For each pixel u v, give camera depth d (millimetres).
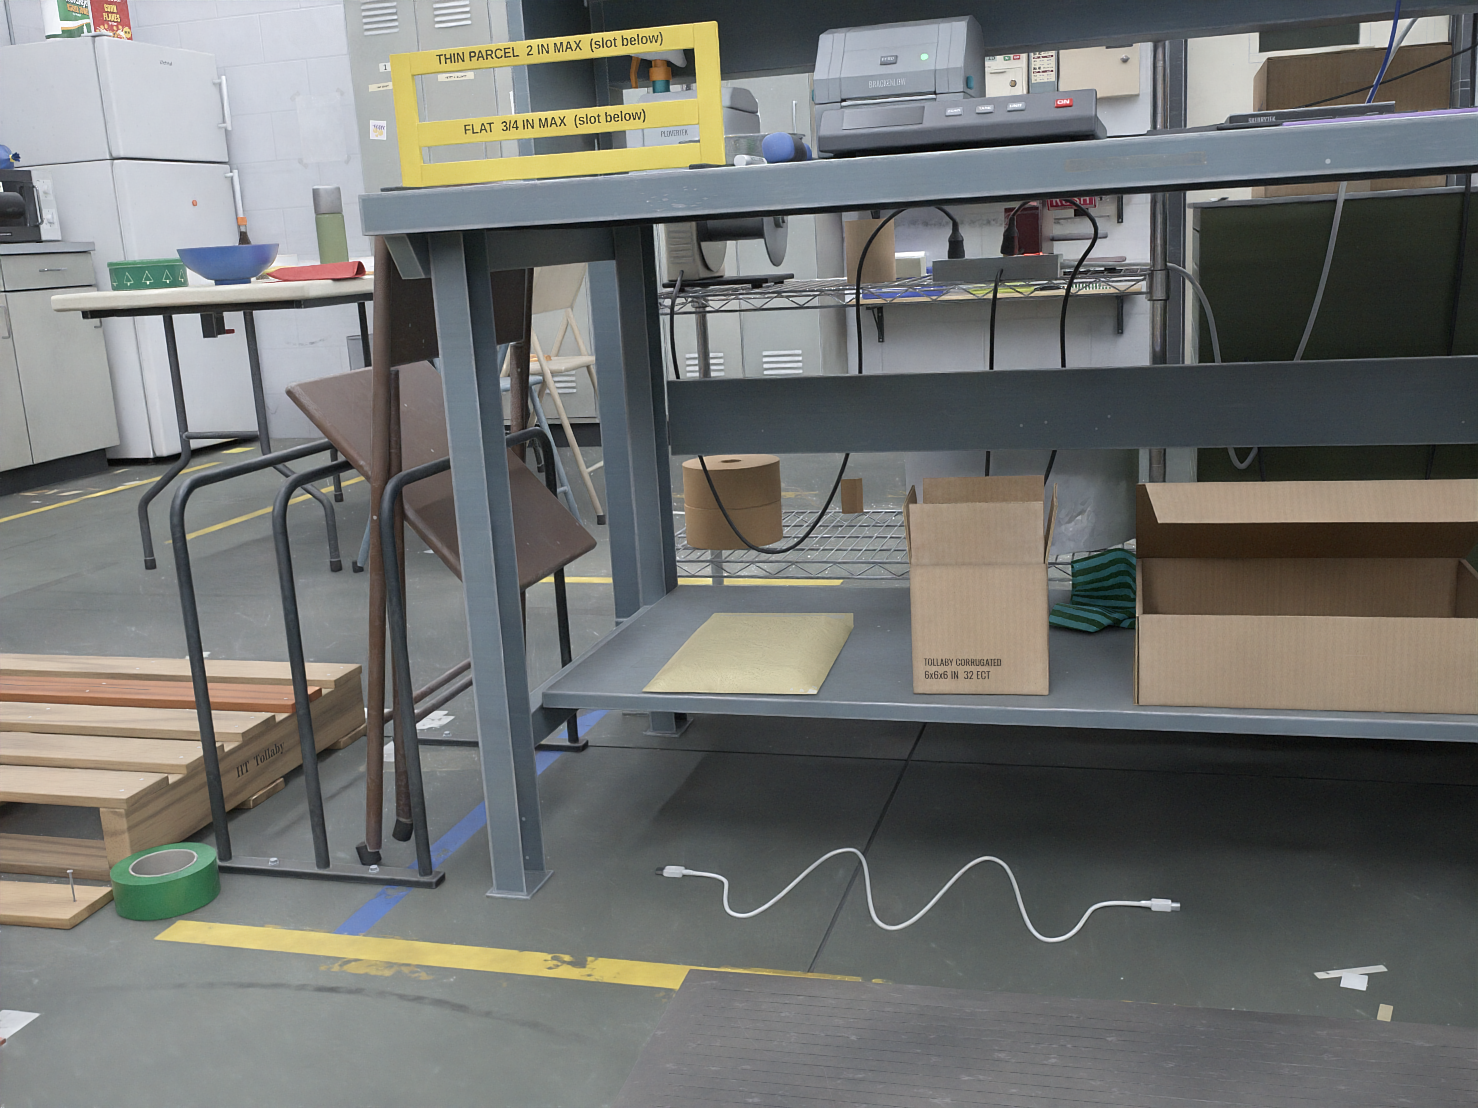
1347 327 2201
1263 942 1597
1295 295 2211
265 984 1635
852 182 1439
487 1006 1559
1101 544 2388
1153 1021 1443
